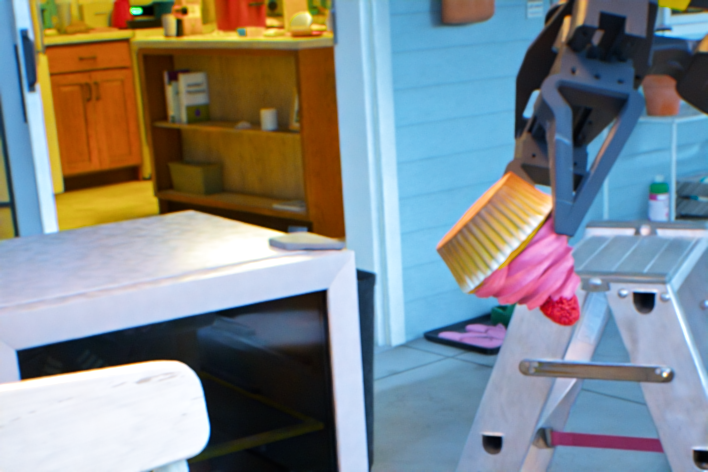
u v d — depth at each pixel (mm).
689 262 2023
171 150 7146
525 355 1934
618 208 5154
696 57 735
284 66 6377
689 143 5366
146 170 8408
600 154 674
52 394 972
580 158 760
